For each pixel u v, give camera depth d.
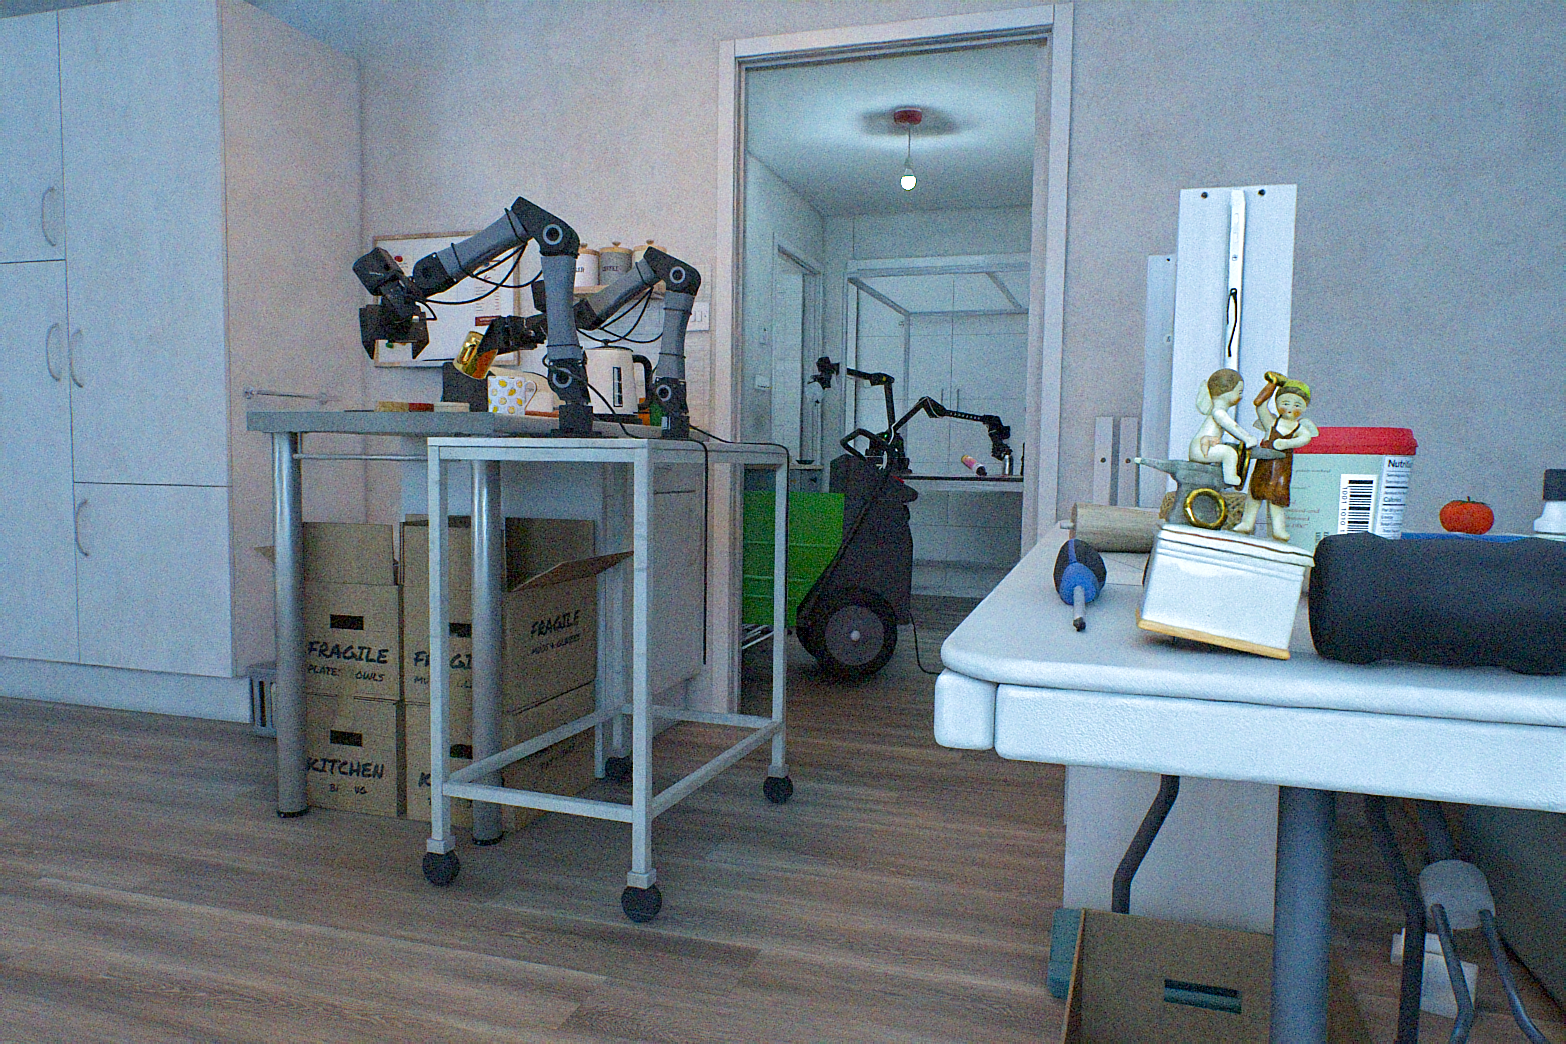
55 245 3.216
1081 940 1.295
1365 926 1.893
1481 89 2.599
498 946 1.765
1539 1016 1.590
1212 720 0.424
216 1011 1.546
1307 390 0.473
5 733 3.035
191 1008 1.554
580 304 2.416
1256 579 0.453
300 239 3.318
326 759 2.433
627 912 1.869
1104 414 2.912
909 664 4.276
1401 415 2.697
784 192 5.974
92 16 3.116
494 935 1.805
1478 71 2.599
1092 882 1.893
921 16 2.990
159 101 3.063
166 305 3.103
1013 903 1.969
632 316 3.305
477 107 3.428
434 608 1.970
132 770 2.703
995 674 0.450
